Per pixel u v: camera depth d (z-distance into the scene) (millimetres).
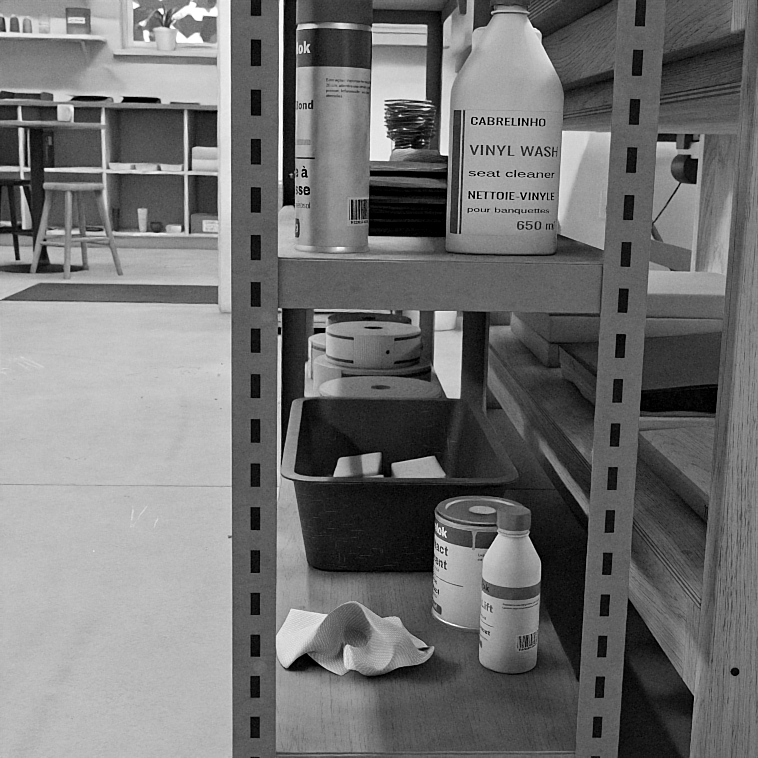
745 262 1009
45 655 1445
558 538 1934
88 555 1803
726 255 2872
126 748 1225
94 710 1306
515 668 1189
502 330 2793
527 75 979
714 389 1740
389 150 4458
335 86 969
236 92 916
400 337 2381
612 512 994
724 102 1288
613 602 1010
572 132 4475
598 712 1028
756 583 1065
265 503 979
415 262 950
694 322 2300
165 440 2528
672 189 4533
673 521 1341
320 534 1452
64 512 2013
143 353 3600
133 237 7389
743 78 1009
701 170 2834
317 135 979
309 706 1113
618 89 928
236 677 1007
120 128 7680
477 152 990
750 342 1023
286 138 1880
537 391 2072
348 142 981
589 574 1004
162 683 1376
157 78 7649
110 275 5795
